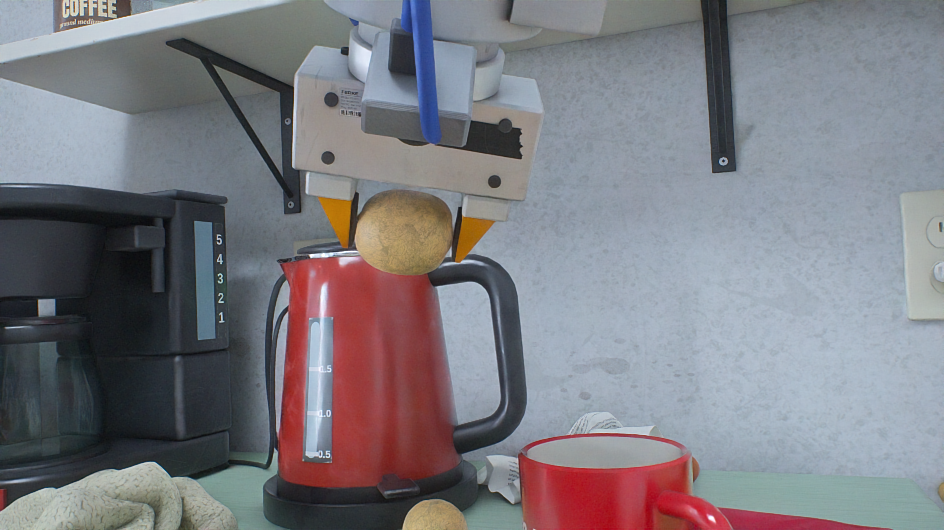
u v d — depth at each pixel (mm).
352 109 317
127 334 741
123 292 744
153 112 940
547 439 378
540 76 760
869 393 648
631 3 653
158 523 476
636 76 726
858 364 652
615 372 727
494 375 771
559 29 277
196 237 742
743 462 683
